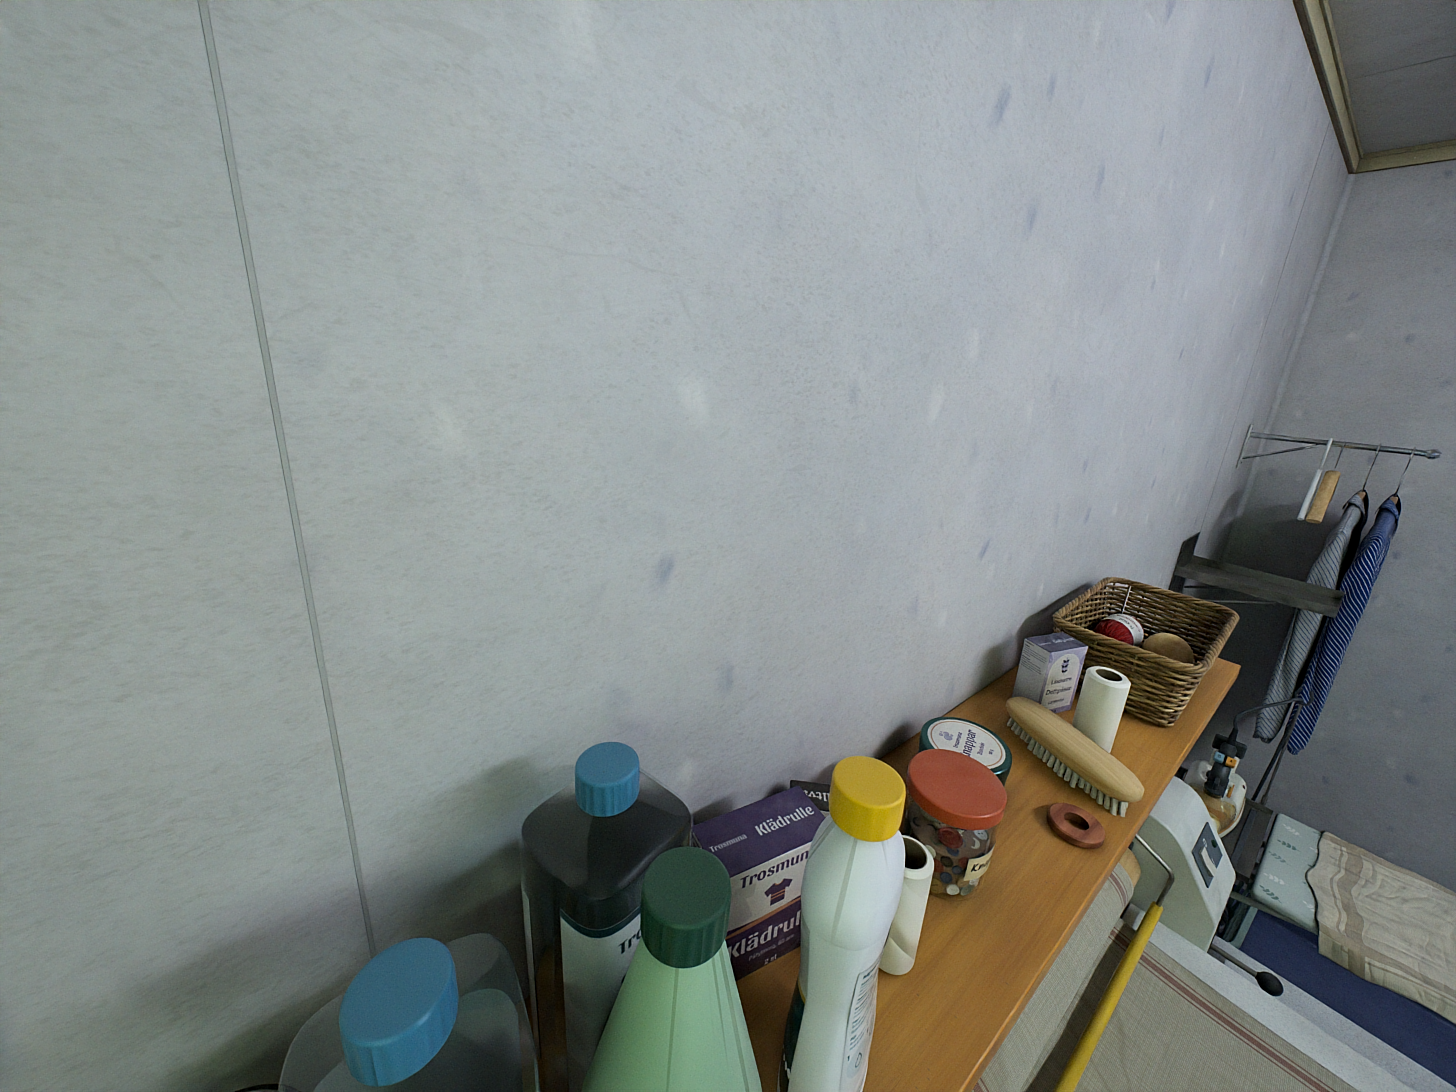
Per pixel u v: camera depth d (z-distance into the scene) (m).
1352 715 1.734
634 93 0.279
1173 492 1.228
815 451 0.435
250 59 0.194
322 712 0.261
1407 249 1.527
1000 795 0.468
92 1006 0.234
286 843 0.266
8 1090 0.224
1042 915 0.466
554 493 0.306
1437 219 1.482
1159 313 0.864
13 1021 0.219
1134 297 0.780
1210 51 0.727
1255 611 1.878
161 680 0.221
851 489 0.477
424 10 0.220
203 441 0.211
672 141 0.298
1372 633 1.677
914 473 0.535
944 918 0.459
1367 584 1.327
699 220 0.320
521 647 0.318
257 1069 0.284
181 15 0.182
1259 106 0.915
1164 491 1.174
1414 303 1.530
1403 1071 0.876
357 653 0.264
